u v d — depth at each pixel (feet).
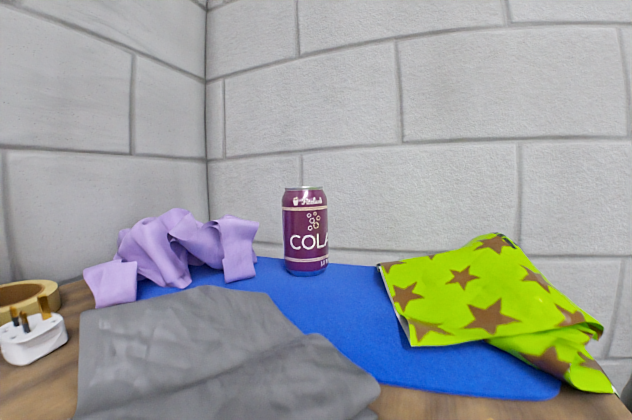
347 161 1.617
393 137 1.500
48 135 0.984
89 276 0.837
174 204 1.732
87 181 1.176
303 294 0.939
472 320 0.610
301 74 1.683
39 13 0.866
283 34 1.707
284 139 1.772
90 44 1.123
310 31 1.631
